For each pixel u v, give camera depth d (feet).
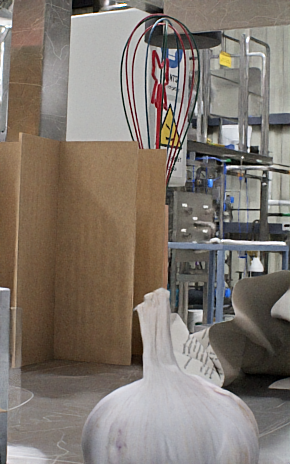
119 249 2.297
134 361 2.355
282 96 36.385
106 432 1.046
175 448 1.017
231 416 1.049
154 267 2.479
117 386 1.957
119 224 2.299
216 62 37.935
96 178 2.323
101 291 2.311
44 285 2.299
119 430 1.028
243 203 37.149
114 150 2.308
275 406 1.767
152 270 2.481
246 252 29.630
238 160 30.772
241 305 2.012
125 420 1.031
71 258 2.340
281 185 36.224
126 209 2.293
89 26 5.600
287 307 1.932
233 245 16.958
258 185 36.791
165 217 2.632
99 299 2.312
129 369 2.212
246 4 3.117
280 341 2.141
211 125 37.493
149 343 1.084
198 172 27.123
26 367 2.179
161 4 4.219
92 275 2.320
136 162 2.287
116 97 5.480
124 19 5.468
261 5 3.087
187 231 24.503
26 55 3.548
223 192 26.249
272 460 1.325
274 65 36.503
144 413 1.030
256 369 2.153
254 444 1.047
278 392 1.931
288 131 36.125
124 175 2.297
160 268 2.473
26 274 2.213
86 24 5.612
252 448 1.042
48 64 3.532
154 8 4.237
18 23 3.575
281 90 36.465
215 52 37.925
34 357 2.258
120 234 2.297
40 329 2.284
